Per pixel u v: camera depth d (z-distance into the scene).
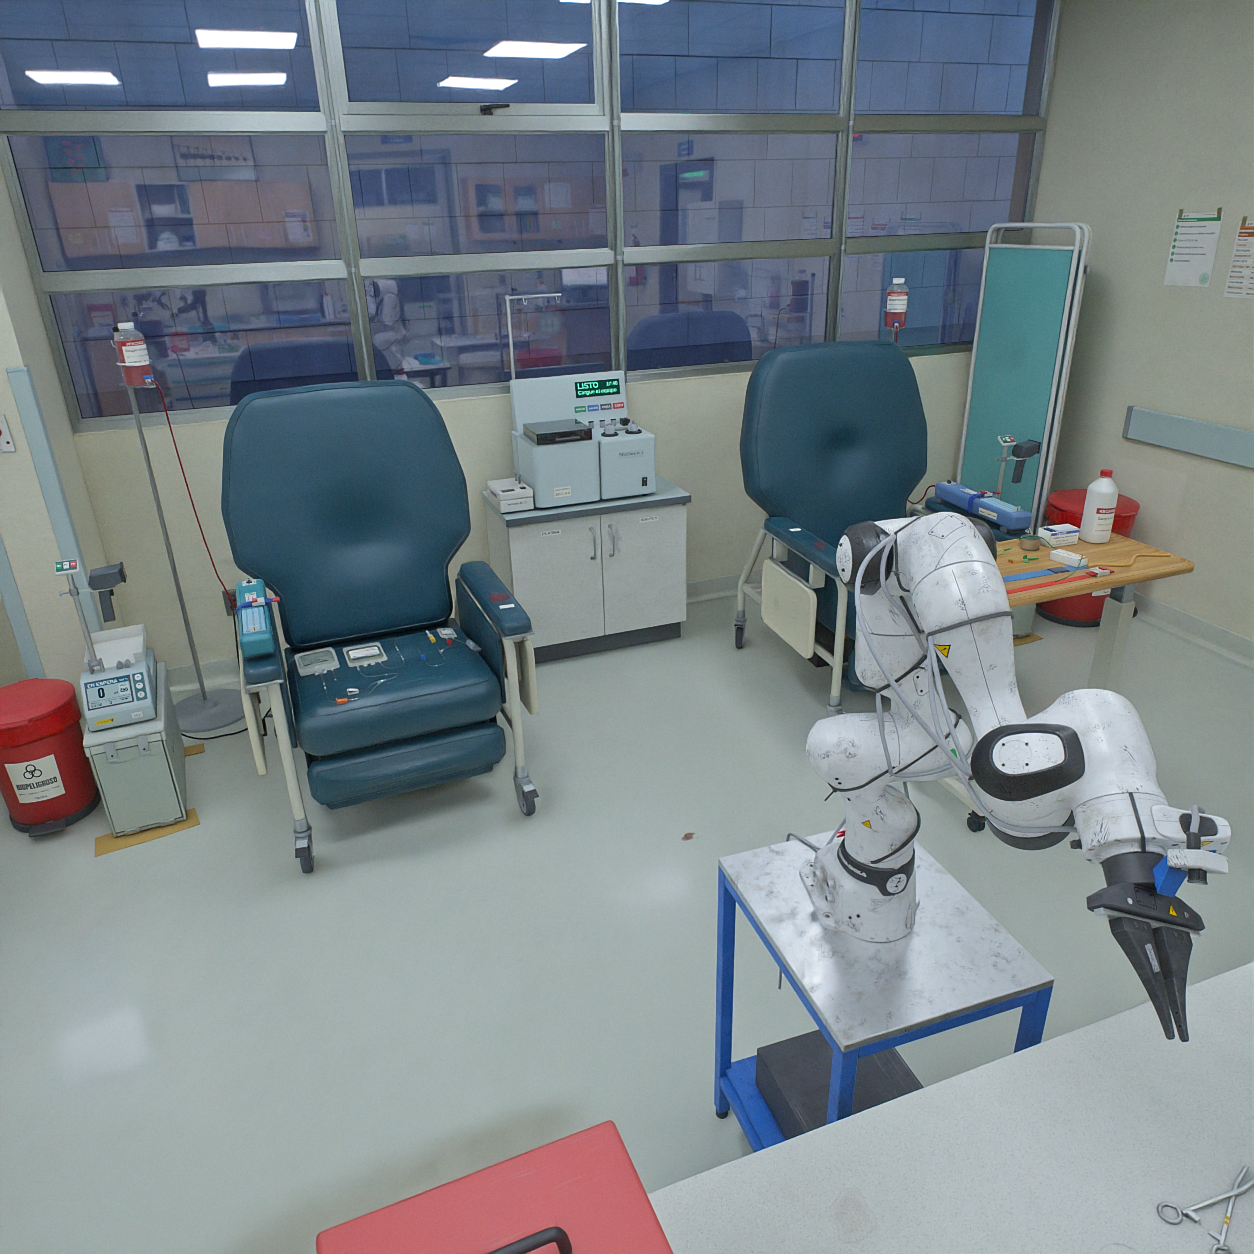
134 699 2.895
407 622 3.229
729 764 3.271
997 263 4.341
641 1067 2.125
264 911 2.640
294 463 3.009
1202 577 4.001
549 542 3.772
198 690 3.898
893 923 1.526
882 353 3.681
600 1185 0.890
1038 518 4.394
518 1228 0.855
